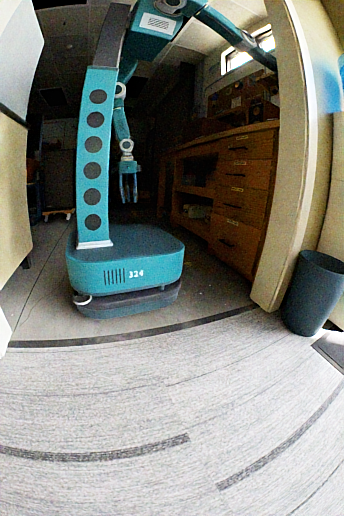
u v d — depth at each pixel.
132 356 0.505
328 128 0.481
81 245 0.603
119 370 0.451
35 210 2.859
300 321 0.565
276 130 0.634
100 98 0.437
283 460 0.176
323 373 0.389
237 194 0.941
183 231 1.885
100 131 0.488
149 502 0.119
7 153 0.565
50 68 1.683
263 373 0.442
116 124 0.733
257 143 0.737
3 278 0.596
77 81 2.393
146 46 0.429
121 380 0.421
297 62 0.331
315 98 0.390
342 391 0.298
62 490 0.101
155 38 0.377
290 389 0.370
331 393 0.309
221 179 1.056
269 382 0.408
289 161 0.550
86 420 0.290
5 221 0.633
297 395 0.344
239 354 0.523
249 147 0.793
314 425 0.236
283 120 0.517
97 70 0.383
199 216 1.770
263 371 0.449
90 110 0.443
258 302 0.780
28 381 0.340
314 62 0.329
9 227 0.676
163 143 3.771
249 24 0.835
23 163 0.767
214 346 0.560
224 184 1.132
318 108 0.427
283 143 0.553
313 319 0.527
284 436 0.238
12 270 0.692
